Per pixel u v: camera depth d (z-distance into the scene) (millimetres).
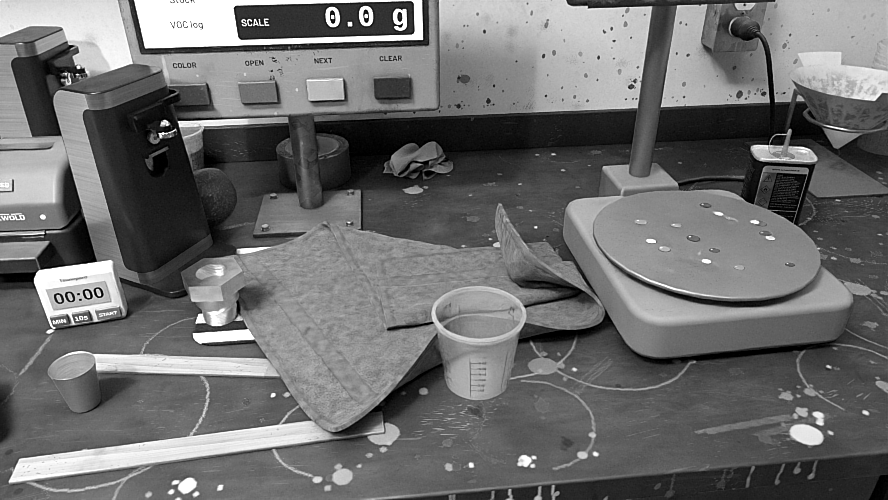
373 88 823
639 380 638
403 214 933
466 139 1116
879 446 566
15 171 757
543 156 1107
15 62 847
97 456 556
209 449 562
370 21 781
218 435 576
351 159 1100
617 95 1121
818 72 1028
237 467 550
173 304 749
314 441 571
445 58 1058
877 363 657
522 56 1070
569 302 741
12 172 757
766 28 1090
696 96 1137
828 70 1030
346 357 658
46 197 754
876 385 630
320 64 801
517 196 979
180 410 607
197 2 751
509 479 538
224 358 663
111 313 713
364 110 836
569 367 655
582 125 1126
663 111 1129
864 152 1115
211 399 619
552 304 738
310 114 832
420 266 791
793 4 1075
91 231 766
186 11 754
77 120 687
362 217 926
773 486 624
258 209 948
